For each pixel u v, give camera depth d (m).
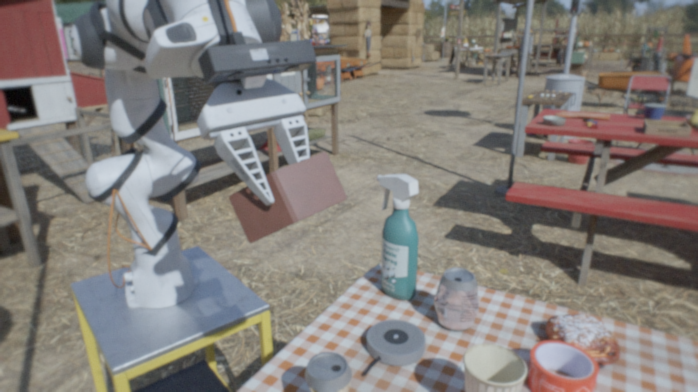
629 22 25.446
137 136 1.022
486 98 9.533
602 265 2.640
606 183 2.881
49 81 4.074
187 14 0.499
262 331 1.176
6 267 2.691
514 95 9.949
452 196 3.790
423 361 0.761
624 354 0.772
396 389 0.701
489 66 18.917
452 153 5.159
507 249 2.848
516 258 2.733
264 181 0.492
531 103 4.720
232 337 2.043
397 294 0.929
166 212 1.147
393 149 5.368
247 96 0.508
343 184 4.126
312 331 0.841
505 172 4.431
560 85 5.599
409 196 0.862
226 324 1.096
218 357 1.916
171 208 3.592
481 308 0.906
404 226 0.884
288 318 2.176
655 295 2.326
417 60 18.053
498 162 4.778
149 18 0.564
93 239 3.053
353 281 2.497
